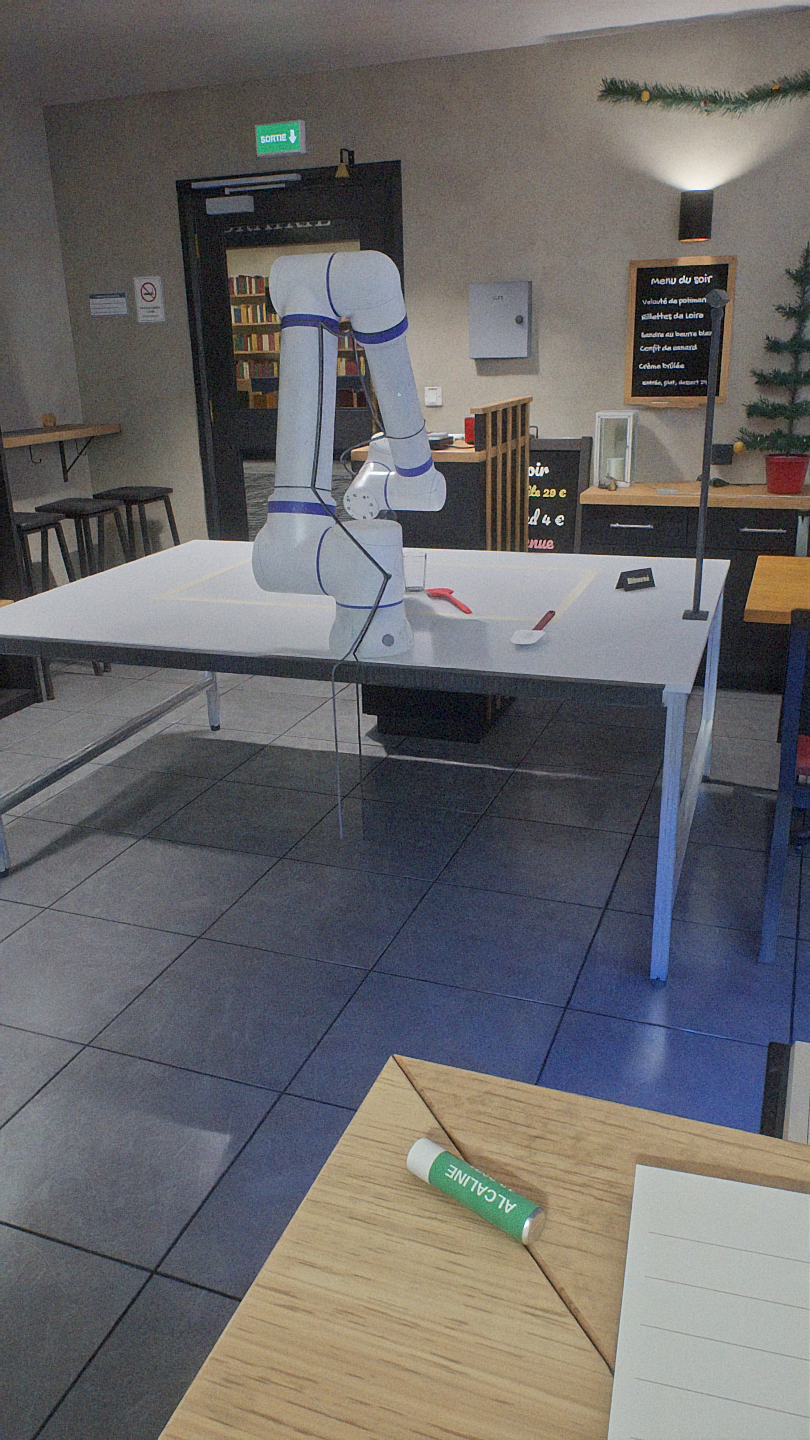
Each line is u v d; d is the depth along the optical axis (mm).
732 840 3095
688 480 4500
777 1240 272
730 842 3083
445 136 4381
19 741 4049
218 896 2865
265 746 3926
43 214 5043
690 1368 239
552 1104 337
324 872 2979
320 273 2301
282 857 3075
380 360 2424
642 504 4190
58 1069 2196
